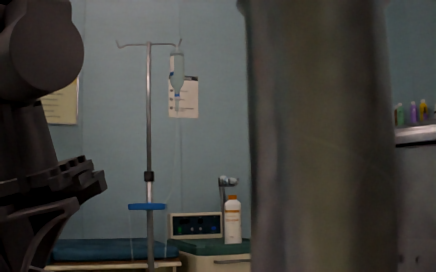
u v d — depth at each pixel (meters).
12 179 0.394
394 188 0.181
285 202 0.174
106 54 3.218
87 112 3.142
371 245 0.169
